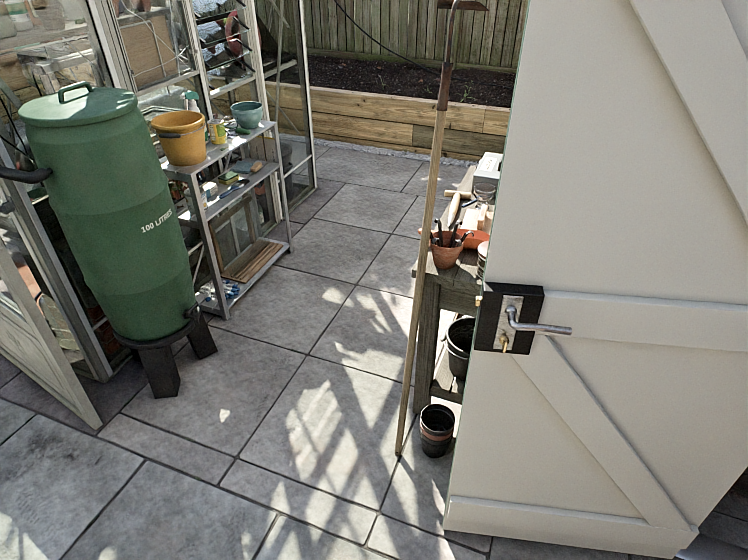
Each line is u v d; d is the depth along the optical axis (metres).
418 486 1.828
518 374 1.186
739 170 0.805
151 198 1.706
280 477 1.860
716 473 1.312
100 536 1.685
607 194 0.882
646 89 0.770
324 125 4.563
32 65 1.884
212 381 2.247
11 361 2.305
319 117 4.535
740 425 1.191
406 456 1.930
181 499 1.791
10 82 1.828
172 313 1.980
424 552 1.639
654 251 0.938
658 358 1.097
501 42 4.384
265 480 1.850
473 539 1.672
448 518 1.592
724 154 0.793
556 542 1.638
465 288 1.581
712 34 0.696
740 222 0.881
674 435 1.244
